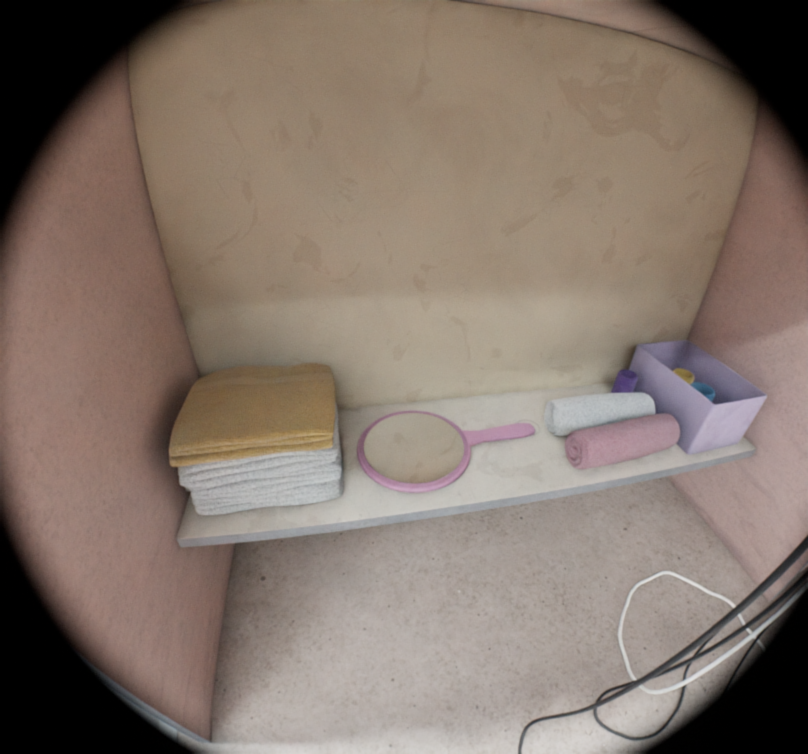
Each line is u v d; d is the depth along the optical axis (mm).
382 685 514
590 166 551
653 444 593
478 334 677
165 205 472
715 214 632
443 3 408
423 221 553
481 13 420
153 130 422
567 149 532
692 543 713
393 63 437
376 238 553
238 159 463
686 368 755
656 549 706
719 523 718
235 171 470
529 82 475
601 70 478
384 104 462
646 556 694
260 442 445
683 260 673
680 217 624
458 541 725
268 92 429
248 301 566
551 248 614
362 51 424
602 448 570
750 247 614
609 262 647
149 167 443
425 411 691
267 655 539
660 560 685
